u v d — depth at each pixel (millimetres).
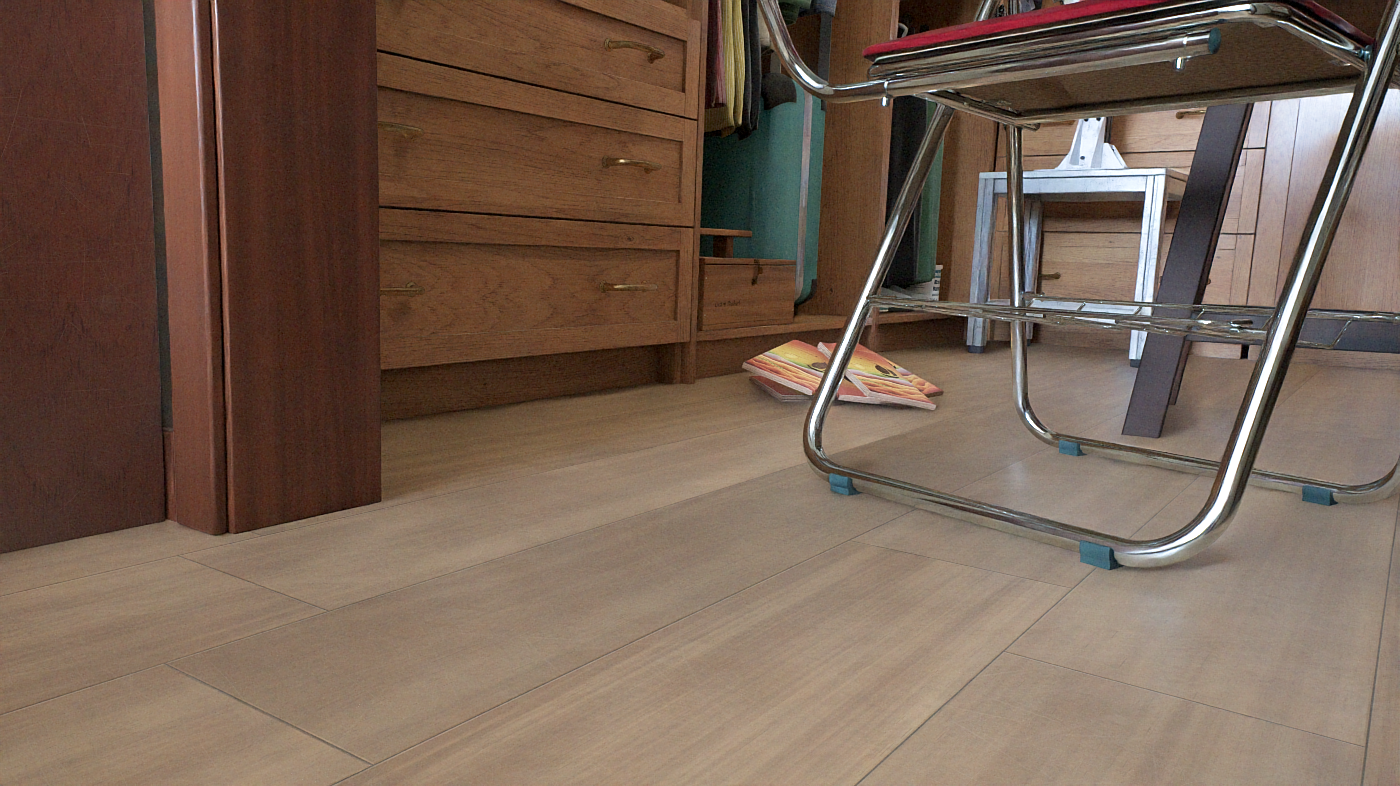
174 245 839
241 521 859
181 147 819
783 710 561
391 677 587
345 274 915
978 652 654
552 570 788
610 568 797
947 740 534
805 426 1138
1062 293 3014
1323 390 2139
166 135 830
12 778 473
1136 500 1090
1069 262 2994
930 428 1502
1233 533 971
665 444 1309
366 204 925
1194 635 700
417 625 667
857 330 1155
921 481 1145
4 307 773
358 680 582
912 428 1496
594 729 532
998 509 925
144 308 855
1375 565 884
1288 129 2647
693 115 1817
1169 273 1478
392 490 1023
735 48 2032
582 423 1444
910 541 902
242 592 720
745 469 1175
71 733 515
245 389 849
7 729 518
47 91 781
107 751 498
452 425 1394
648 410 1580
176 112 818
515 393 1612
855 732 539
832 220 2552
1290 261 2677
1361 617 751
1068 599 763
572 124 1577
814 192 2400
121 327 842
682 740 523
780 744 523
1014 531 908
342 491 938
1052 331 3091
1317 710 591
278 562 787
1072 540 863
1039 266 3045
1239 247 2733
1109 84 1083
